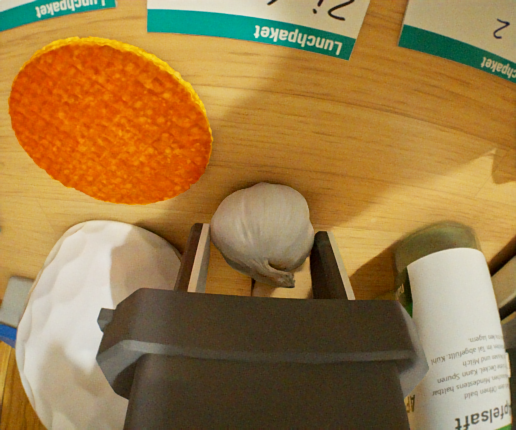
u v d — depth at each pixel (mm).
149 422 77
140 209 197
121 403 151
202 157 155
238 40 112
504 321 210
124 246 194
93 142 146
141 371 91
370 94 127
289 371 94
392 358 98
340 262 151
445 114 129
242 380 91
